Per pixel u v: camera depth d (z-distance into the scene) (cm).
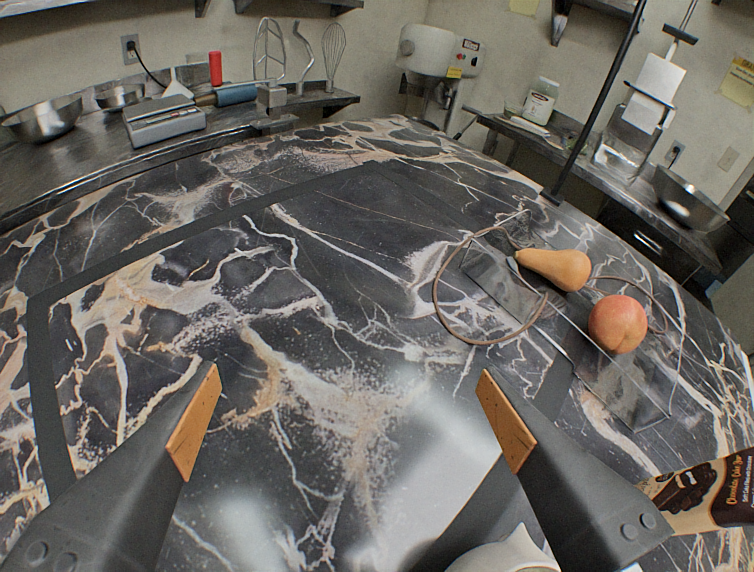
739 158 77.9
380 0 133.2
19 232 31.6
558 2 98.1
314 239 41.7
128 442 5.3
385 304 35.6
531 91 128.1
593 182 97.1
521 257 42.7
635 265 53.9
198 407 7.7
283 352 28.9
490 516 20.1
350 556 17.0
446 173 64.9
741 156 76.8
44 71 53.8
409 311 35.4
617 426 27.0
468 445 24.8
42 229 33.3
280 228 42.3
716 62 68.4
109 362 23.3
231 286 33.5
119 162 50.1
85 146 54.7
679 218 83.0
